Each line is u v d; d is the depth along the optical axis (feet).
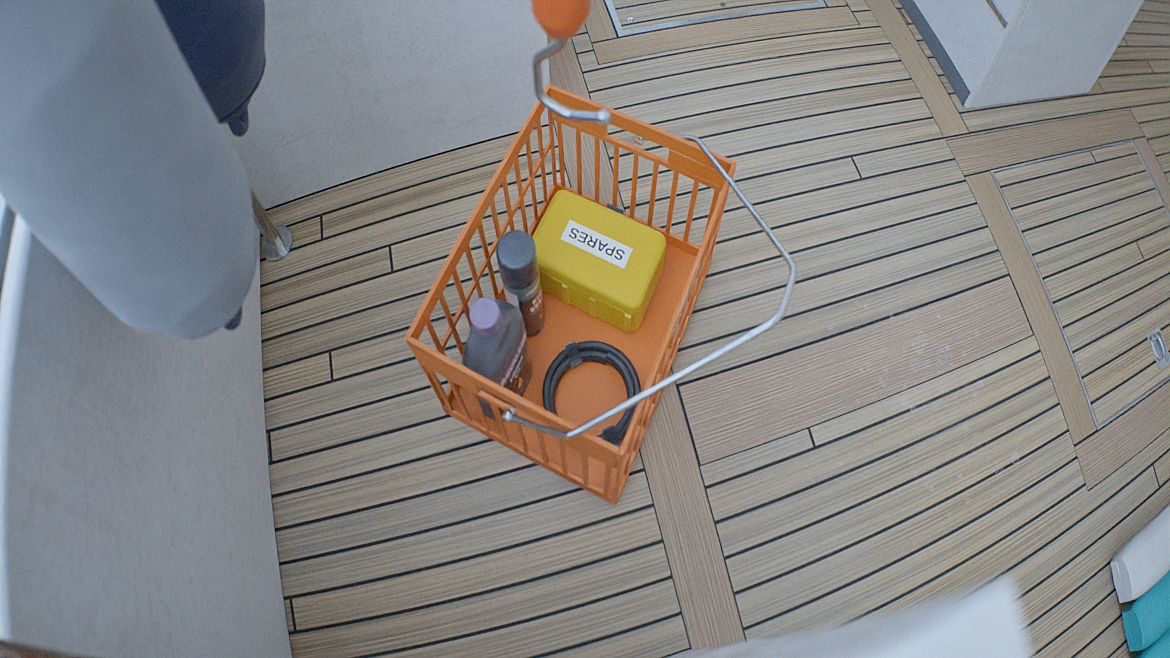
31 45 0.875
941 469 3.262
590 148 4.029
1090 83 4.294
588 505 3.231
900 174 3.988
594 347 3.425
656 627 3.004
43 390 1.468
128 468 1.893
